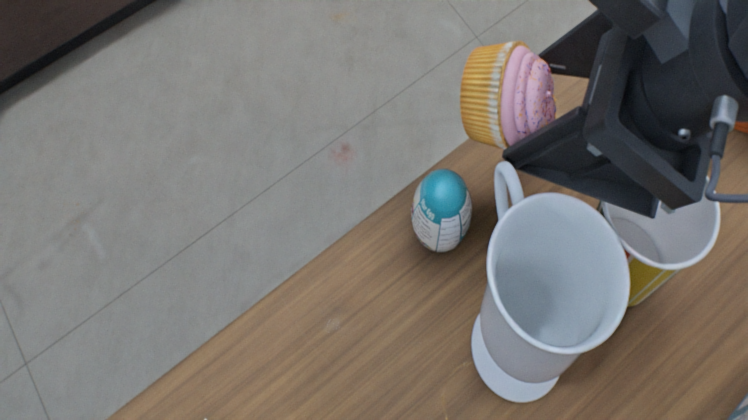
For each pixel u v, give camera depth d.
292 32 1.729
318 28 1.735
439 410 0.484
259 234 1.519
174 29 1.725
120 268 1.482
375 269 0.523
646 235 0.530
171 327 1.435
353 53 1.708
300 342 0.501
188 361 0.494
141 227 1.519
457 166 0.559
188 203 1.544
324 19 1.746
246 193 1.556
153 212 1.534
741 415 0.458
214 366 0.493
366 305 0.513
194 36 1.718
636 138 0.370
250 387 0.488
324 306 0.512
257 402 0.484
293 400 0.485
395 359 0.498
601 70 0.390
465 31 1.741
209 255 1.497
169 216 1.531
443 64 1.701
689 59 0.349
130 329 1.432
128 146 1.596
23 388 1.381
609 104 0.366
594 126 0.370
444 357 0.499
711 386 0.495
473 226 0.539
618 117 0.385
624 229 0.532
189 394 0.485
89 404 1.372
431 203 0.482
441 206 0.479
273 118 1.632
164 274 1.479
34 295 1.455
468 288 0.519
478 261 0.528
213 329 1.435
